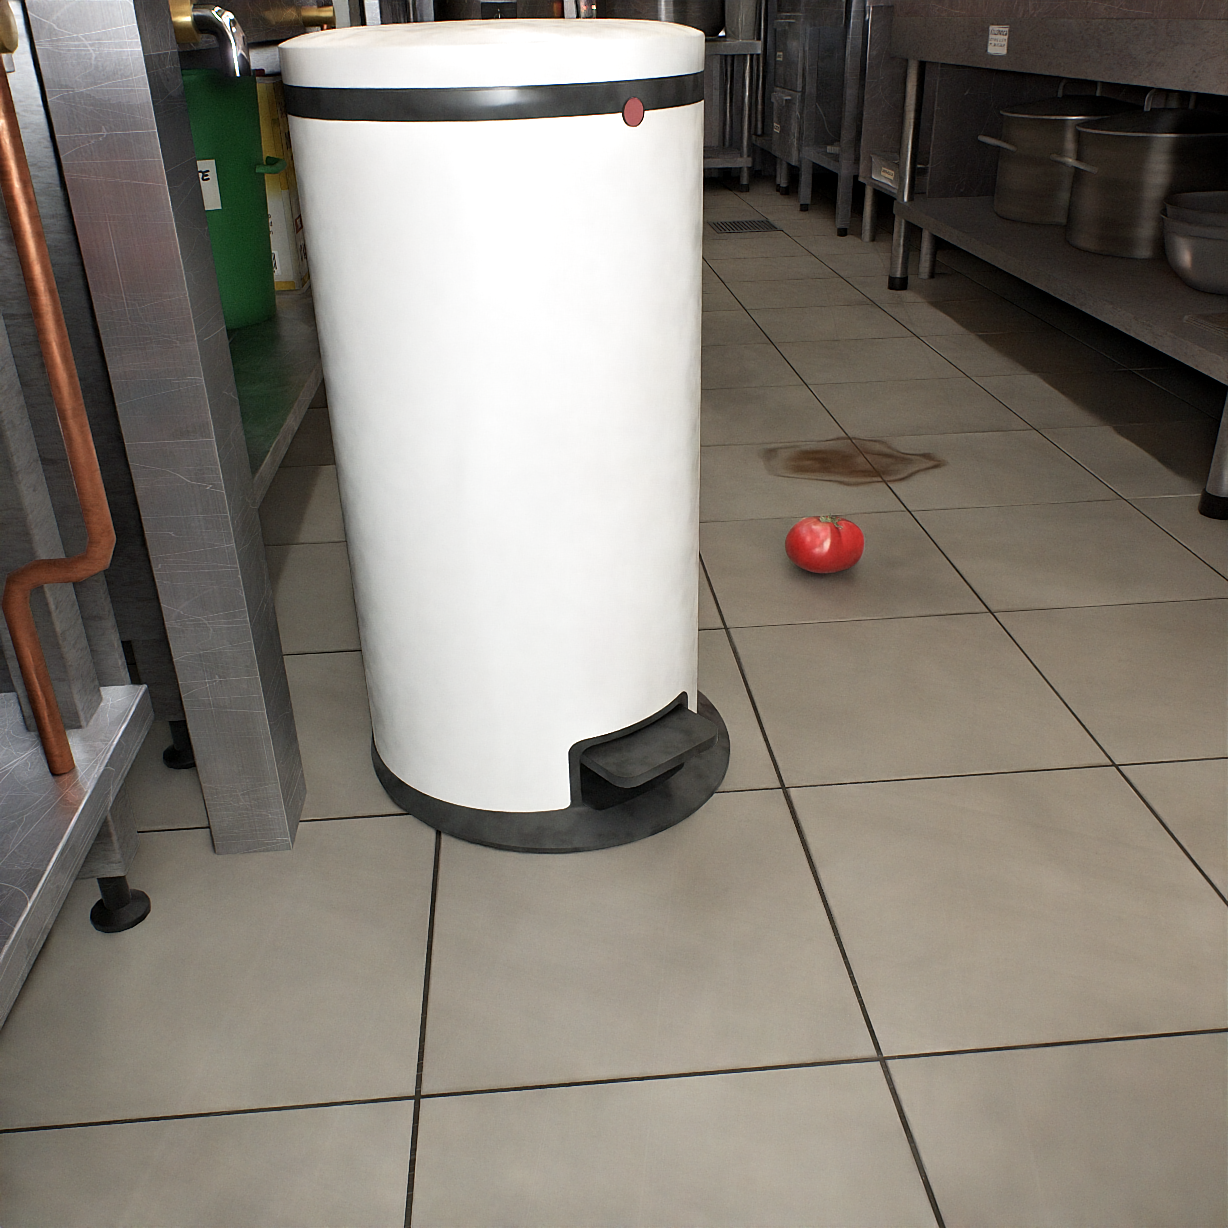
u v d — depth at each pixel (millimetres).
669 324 850
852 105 3265
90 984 836
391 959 852
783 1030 783
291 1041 785
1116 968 826
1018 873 918
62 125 707
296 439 1905
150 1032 795
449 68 717
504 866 940
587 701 937
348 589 1402
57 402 646
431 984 828
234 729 908
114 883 878
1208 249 1725
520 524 855
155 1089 753
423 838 976
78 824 715
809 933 864
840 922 873
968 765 1048
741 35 4469
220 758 919
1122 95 2706
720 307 2666
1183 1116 715
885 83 3200
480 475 839
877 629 1280
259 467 1260
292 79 785
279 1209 675
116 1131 725
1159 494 1606
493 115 729
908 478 1682
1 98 576
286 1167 699
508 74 719
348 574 1440
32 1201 683
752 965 837
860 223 3634
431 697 944
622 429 850
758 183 4507
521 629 895
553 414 822
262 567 919
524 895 909
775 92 4058
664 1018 795
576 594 891
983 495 1618
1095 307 1795
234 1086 753
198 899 914
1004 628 1279
